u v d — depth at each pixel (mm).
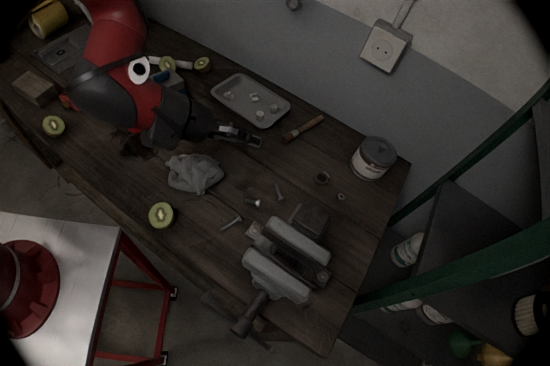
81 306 467
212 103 800
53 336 428
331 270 595
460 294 582
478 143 653
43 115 675
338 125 844
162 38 933
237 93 836
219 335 1254
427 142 740
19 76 735
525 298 569
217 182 662
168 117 427
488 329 546
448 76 589
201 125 471
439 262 618
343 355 1295
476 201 743
